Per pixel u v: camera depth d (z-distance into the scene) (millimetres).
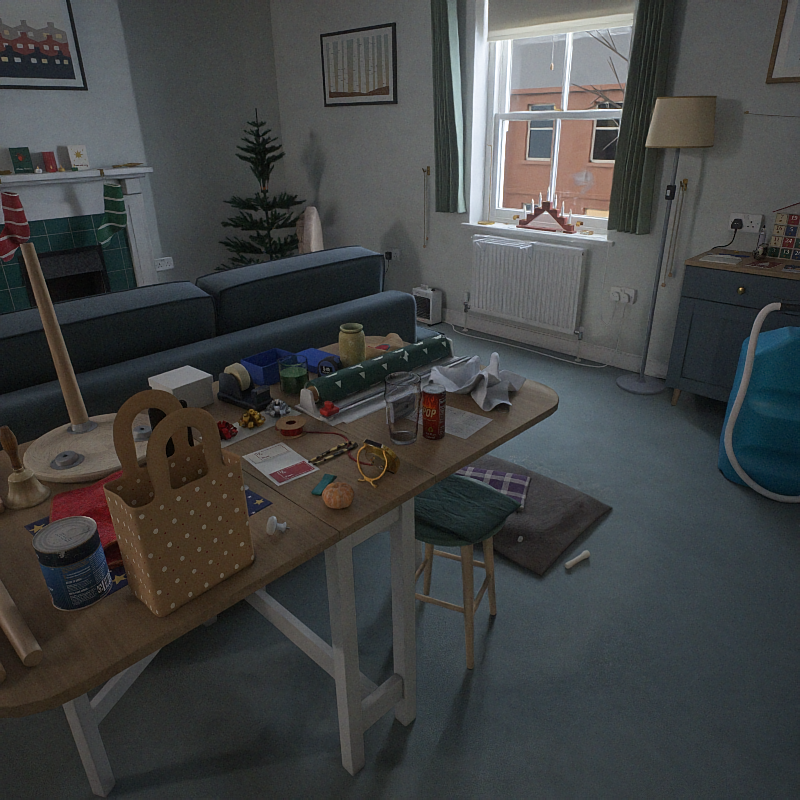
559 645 1799
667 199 3089
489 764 1471
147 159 4657
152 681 1706
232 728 1569
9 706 781
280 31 5009
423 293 4554
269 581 1010
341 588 1216
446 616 1911
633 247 3515
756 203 3018
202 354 1803
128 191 4245
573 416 3176
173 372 1609
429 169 4369
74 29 3820
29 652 829
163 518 869
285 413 1520
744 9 2813
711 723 1561
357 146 4800
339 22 4538
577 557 2126
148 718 1600
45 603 948
